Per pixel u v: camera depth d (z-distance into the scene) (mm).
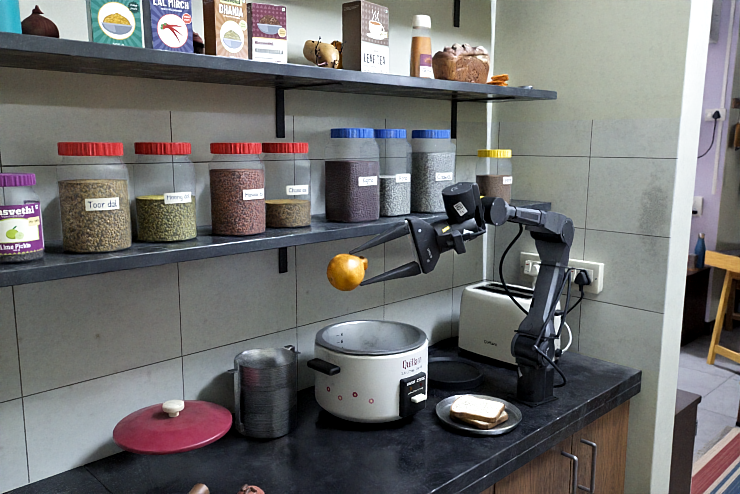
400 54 1655
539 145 1856
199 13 1254
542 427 1357
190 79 1210
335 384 1335
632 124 1656
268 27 1174
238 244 1104
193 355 1337
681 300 1723
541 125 1844
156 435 1090
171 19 1044
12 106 1048
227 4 1088
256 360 1391
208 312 1349
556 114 1806
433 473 1167
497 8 1906
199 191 1300
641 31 1615
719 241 4718
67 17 1089
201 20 1258
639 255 1682
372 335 1535
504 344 1699
